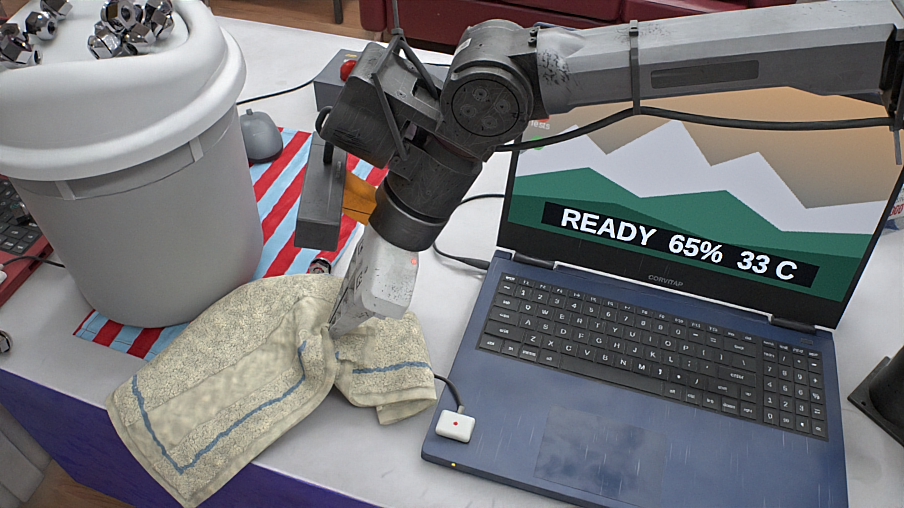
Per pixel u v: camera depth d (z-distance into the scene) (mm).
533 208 659
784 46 345
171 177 507
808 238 592
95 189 480
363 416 575
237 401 565
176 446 549
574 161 624
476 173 468
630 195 624
